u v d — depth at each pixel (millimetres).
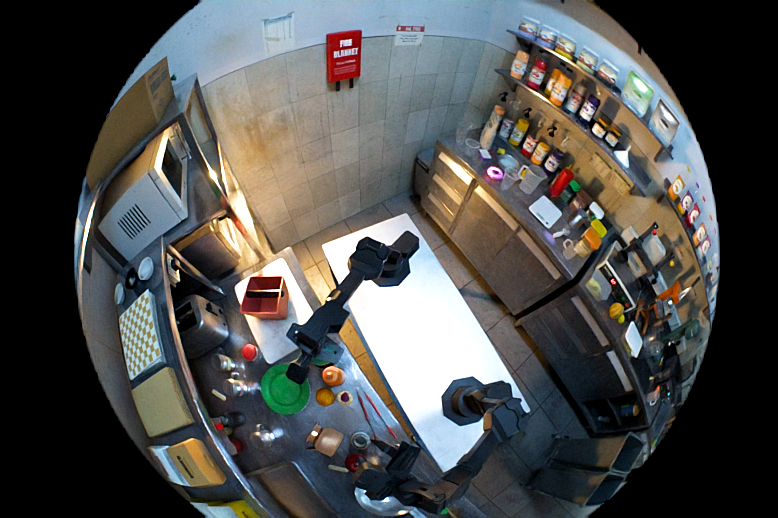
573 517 704
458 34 1153
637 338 891
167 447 223
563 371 1439
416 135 1839
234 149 1054
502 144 1592
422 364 948
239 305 902
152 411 269
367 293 1075
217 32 474
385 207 2295
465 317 1060
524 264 1416
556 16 690
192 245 732
